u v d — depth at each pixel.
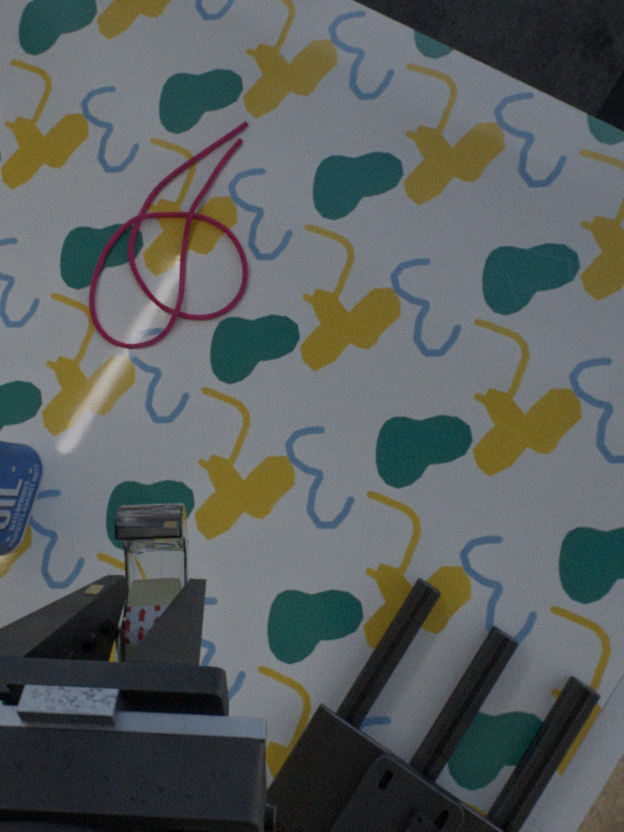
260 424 0.602
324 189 0.619
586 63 1.503
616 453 0.560
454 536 0.569
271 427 0.600
